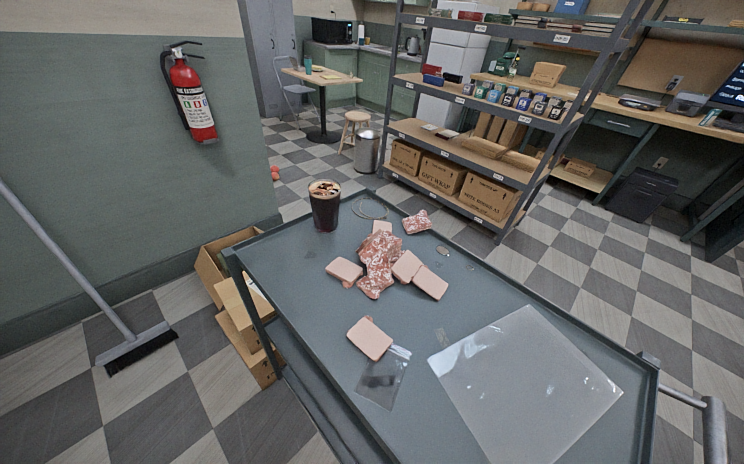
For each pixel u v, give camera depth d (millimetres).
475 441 381
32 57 846
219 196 1527
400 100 4041
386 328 504
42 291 1177
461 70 3225
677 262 2137
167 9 999
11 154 917
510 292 601
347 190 2516
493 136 3256
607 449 388
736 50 2146
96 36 914
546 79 2728
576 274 1921
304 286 561
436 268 637
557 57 2977
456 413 406
